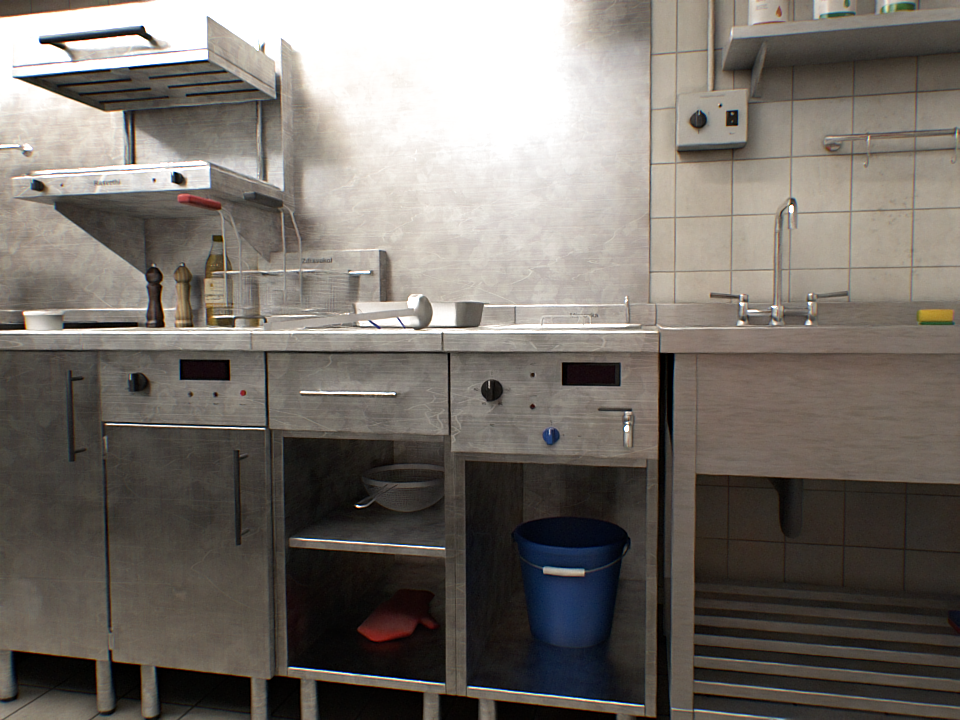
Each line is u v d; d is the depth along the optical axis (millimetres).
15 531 1719
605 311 2106
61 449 1678
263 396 1554
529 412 1430
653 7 2054
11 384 1699
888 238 1954
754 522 2068
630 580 2125
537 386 1423
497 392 1429
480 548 1638
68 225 2505
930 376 1252
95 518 1668
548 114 2128
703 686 1478
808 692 1435
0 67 2532
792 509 1709
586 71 2098
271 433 1588
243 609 1596
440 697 1560
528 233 2159
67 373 1612
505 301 2185
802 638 1672
